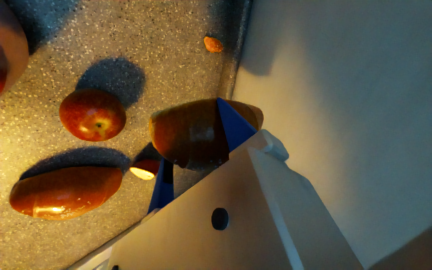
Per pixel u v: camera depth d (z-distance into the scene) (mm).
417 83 133
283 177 54
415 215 148
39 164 210
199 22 239
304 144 218
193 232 54
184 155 116
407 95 139
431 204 139
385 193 162
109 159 263
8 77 101
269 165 52
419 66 131
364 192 175
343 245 56
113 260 92
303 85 205
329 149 195
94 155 245
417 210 146
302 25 194
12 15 119
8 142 182
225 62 290
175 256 56
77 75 188
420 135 137
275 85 237
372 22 147
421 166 140
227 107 104
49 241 272
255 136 72
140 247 76
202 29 247
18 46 112
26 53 131
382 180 162
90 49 184
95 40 183
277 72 230
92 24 175
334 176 196
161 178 135
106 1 173
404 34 134
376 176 165
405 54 136
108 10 177
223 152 124
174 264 54
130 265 76
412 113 138
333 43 173
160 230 69
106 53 194
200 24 242
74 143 222
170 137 115
